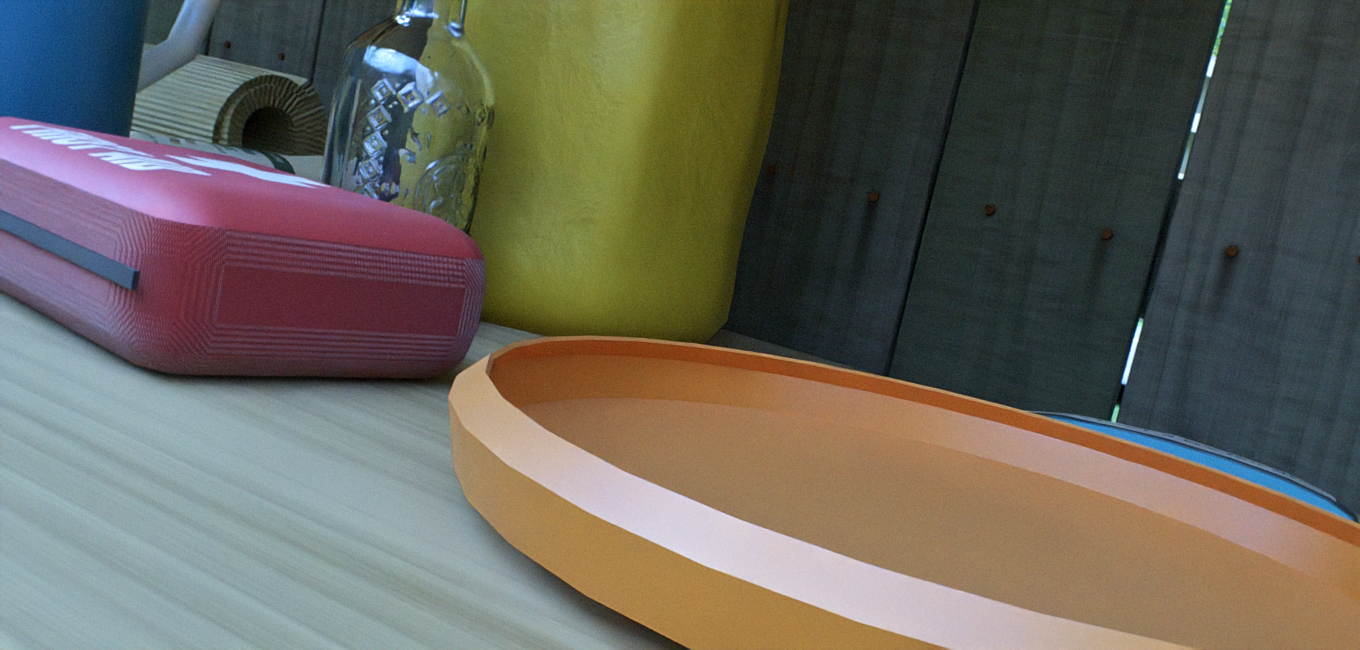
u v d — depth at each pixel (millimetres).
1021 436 424
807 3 741
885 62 716
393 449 297
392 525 241
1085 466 413
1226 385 625
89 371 305
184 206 300
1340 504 422
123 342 304
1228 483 378
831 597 178
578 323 538
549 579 230
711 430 392
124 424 267
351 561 216
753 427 406
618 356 380
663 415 385
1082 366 662
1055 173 668
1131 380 649
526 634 202
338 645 181
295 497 244
